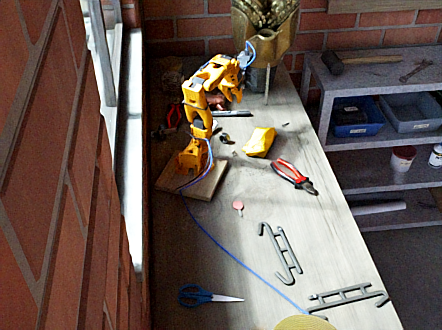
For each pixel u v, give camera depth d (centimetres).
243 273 107.1
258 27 149.6
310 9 177.6
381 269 215.1
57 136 33.0
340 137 187.1
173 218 119.5
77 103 42.2
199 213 120.8
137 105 112.6
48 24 33.8
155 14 171.6
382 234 230.4
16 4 26.7
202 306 100.8
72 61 40.4
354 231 116.2
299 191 126.6
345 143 185.1
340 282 105.2
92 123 47.4
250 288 104.1
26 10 27.9
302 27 181.6
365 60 177.1
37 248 26.4
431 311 199.1
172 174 129.1
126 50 132.9
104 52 98.2
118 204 63.9
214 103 153.8
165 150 139.6
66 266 32.3
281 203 123.3
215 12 173.5
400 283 209.5
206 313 99.5
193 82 118.0
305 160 136.1
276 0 140.3
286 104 157.2
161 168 133.6
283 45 148.6
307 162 135.3
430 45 194.0
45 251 28.5
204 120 123.6
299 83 198.3
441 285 208.7
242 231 116.3
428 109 196.9
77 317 35.4
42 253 27.2
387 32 187.4
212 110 154.7
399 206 226.2
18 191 24.0
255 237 114.9
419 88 171.4
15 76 24.9
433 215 226.0
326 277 106.2
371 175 208.4
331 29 184.0
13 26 25.3
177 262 109.4
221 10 173.3
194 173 127.6
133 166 96.3
